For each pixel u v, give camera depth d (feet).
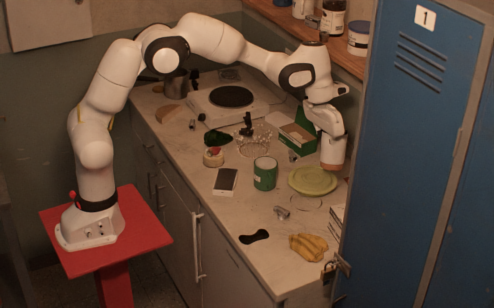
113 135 8.818
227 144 7.262
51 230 5.861
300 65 5.485
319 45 5.524
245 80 8.770
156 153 7.863
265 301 5.631
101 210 5.614
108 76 4.990
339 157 6.014
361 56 5.782
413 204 3.931
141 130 8.297
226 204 6.263
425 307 4.062
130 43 5.008
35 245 9.102
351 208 4.654
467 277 3.592
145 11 8.057
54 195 8.823
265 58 5.771
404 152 3.890
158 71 4.913
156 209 8.633
